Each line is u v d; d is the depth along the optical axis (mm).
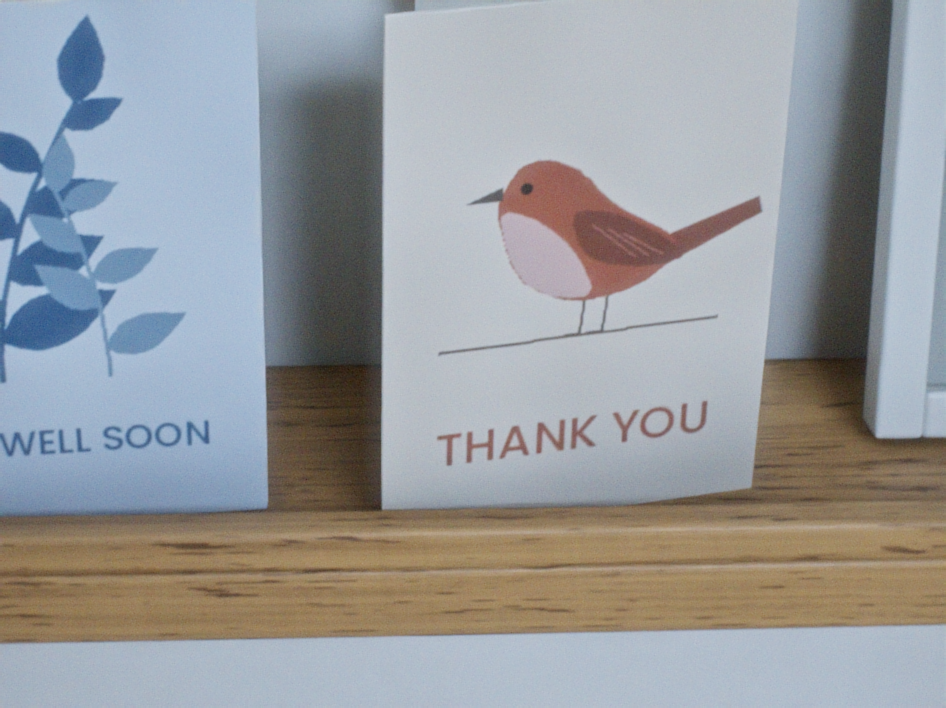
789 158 673
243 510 628
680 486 633
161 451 615
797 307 698
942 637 762
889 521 605
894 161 630
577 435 616
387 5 644
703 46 569
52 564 598
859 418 672
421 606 610
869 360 661
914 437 658
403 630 613
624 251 592
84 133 567
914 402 653
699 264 599
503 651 756
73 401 604
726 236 597
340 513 606
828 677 768
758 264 604
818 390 685
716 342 613
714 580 610
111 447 612
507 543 601
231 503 626
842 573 611
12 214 575
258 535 597
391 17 544
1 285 585
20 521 601
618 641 756
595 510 608
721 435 628
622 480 627
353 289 688
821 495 637
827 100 665
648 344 607
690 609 614
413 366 592
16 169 570
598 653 758
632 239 590
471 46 553
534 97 564
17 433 606
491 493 618
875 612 618
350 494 635
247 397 610
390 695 763
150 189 577
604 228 587
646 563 608
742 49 572
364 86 656
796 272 692
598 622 615
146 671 754
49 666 751
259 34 647
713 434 627
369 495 635
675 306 604
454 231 576
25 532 597
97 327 594
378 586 606
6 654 748
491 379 600
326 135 663
